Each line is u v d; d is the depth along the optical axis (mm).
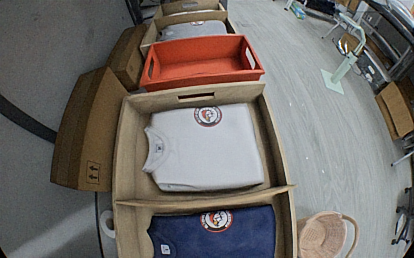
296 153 566
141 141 413
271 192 249
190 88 374
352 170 476
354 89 728
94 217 354
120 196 270
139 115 456
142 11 979
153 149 364
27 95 170
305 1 1096
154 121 401
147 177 363
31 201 126
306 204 452
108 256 238
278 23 1132
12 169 96
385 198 306
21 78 141
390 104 481
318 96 704
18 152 128
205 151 356
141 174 367
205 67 547
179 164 343
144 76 389
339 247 236
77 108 254
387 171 389
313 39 1023
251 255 233
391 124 490
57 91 292
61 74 303
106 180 267
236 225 277
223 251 246
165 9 790
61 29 256
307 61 852
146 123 441
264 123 421
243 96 423
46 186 198
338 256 259
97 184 232
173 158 350
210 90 383
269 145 388
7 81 93
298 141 591
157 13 687
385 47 673
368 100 675
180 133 381
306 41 991
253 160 340
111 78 336
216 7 818
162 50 496
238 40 485
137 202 264
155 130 388
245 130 377
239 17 1168
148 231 279
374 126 567
